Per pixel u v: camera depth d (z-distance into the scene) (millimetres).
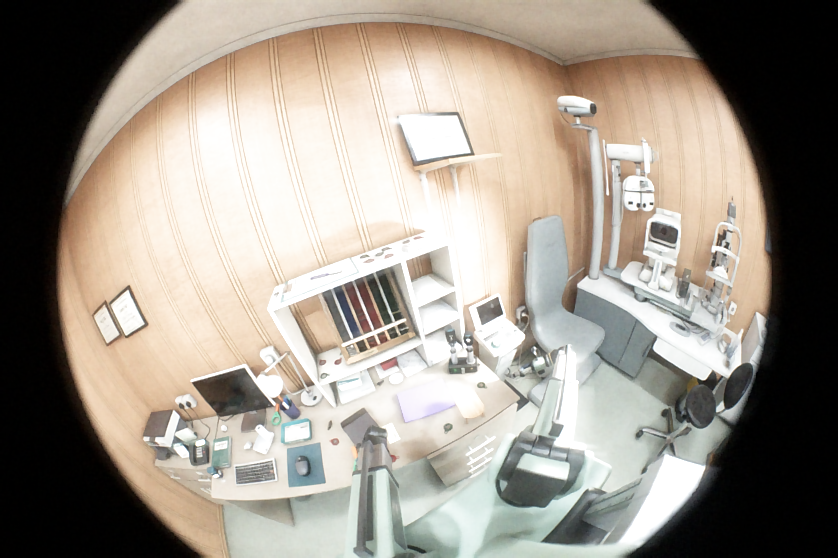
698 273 764
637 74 615
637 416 854
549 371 1616
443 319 1068
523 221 1413
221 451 629
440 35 803
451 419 823
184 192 603
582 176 1606
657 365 1085
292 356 1044
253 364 959
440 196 1120
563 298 1975
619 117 1023
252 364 957
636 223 1298
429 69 867
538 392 1418
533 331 1472
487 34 871
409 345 1035
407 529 249
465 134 1014
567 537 123
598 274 1548
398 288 1098
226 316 842
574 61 1045
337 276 834
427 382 1041
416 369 1127
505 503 265
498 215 1307
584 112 903
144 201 485
